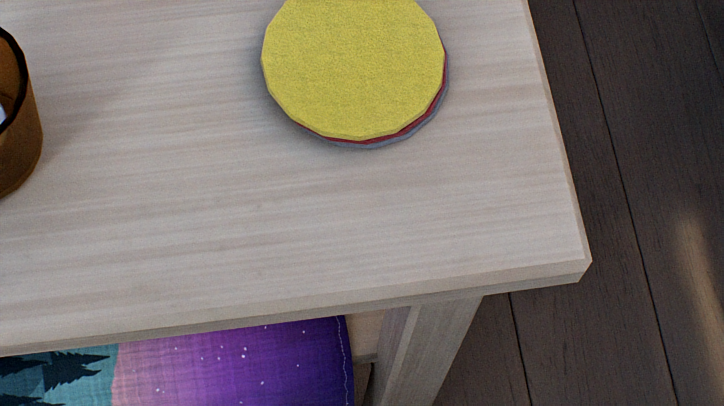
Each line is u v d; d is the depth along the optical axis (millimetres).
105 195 593
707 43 1188
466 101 627
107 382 838
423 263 589
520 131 622
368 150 612
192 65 626
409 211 600
